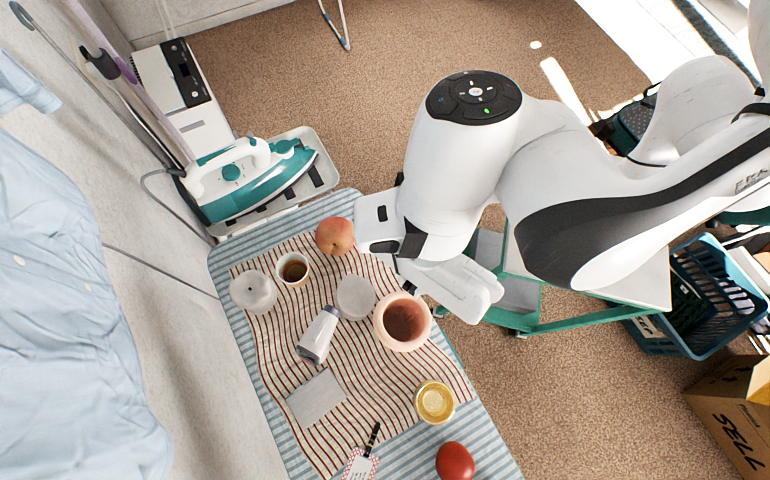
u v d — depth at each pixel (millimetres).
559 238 269
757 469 1366
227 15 2097
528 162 308
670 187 252
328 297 735
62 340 320
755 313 1447
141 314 722
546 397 1510
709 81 552
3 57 380
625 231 255
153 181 1219
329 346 703
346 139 1897
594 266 267
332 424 657
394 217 384
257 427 1086
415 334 631
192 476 632
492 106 268
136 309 712
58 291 344
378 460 636
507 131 272
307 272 685
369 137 1908
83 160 787
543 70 2126
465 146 275
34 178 387
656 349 1594
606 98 2076
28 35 810
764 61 268
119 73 834
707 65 562
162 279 906
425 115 288
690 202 248
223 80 1990
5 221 341
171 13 1955
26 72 403
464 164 286
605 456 1444
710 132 539
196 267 1241
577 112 2031
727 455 1462
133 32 1945
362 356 698
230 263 750
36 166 398
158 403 634
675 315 1529
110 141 1000
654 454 1455
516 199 313
